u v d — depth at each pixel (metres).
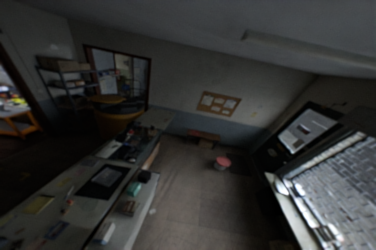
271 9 0.452
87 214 0.991
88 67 2.503
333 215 2.342
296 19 0.484
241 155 3.445
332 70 1.503
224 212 2.004
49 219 0.921
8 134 2.341
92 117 3.259
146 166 2.140
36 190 1.769
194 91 2.727
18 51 1.747
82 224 0.932
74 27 2.212
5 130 2.361
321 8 0.385
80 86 2.427
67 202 0.988
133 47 2.309
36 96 2.131
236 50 1.587
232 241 1.689
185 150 3.172
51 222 0.909
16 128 2.252
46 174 1.990
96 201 1.082
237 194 2.340
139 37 2.196
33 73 1.989
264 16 0.517
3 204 1.567
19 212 0.923
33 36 1.842
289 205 1.784
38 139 2.574
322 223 1.598
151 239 1.546
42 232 0.856
